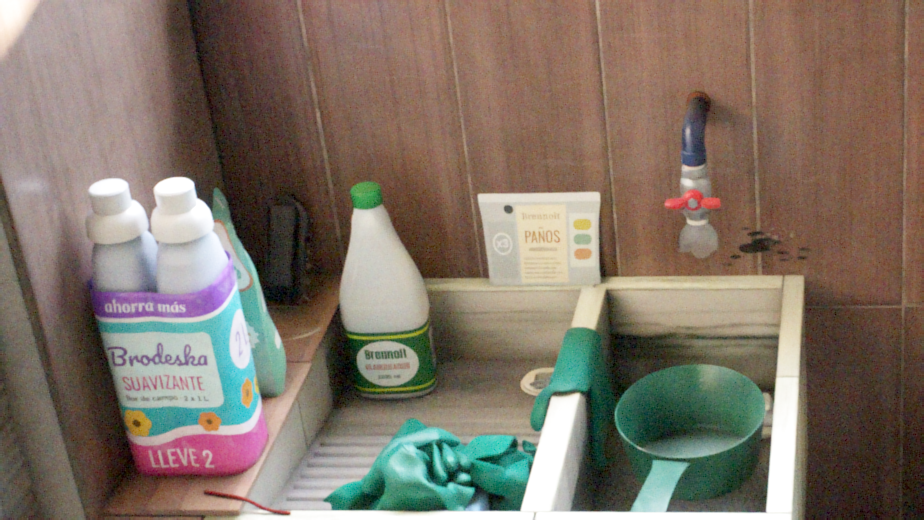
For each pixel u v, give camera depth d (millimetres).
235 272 1861
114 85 1788
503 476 1785
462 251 2122
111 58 1781
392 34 1985
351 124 2047
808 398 2185
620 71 1982
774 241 2074
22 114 1591
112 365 1733
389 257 2007
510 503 1800
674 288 2093
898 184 2023
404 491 1731
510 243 2094
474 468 1778
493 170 2061
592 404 1945
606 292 2102
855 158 2011
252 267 1832
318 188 2095
